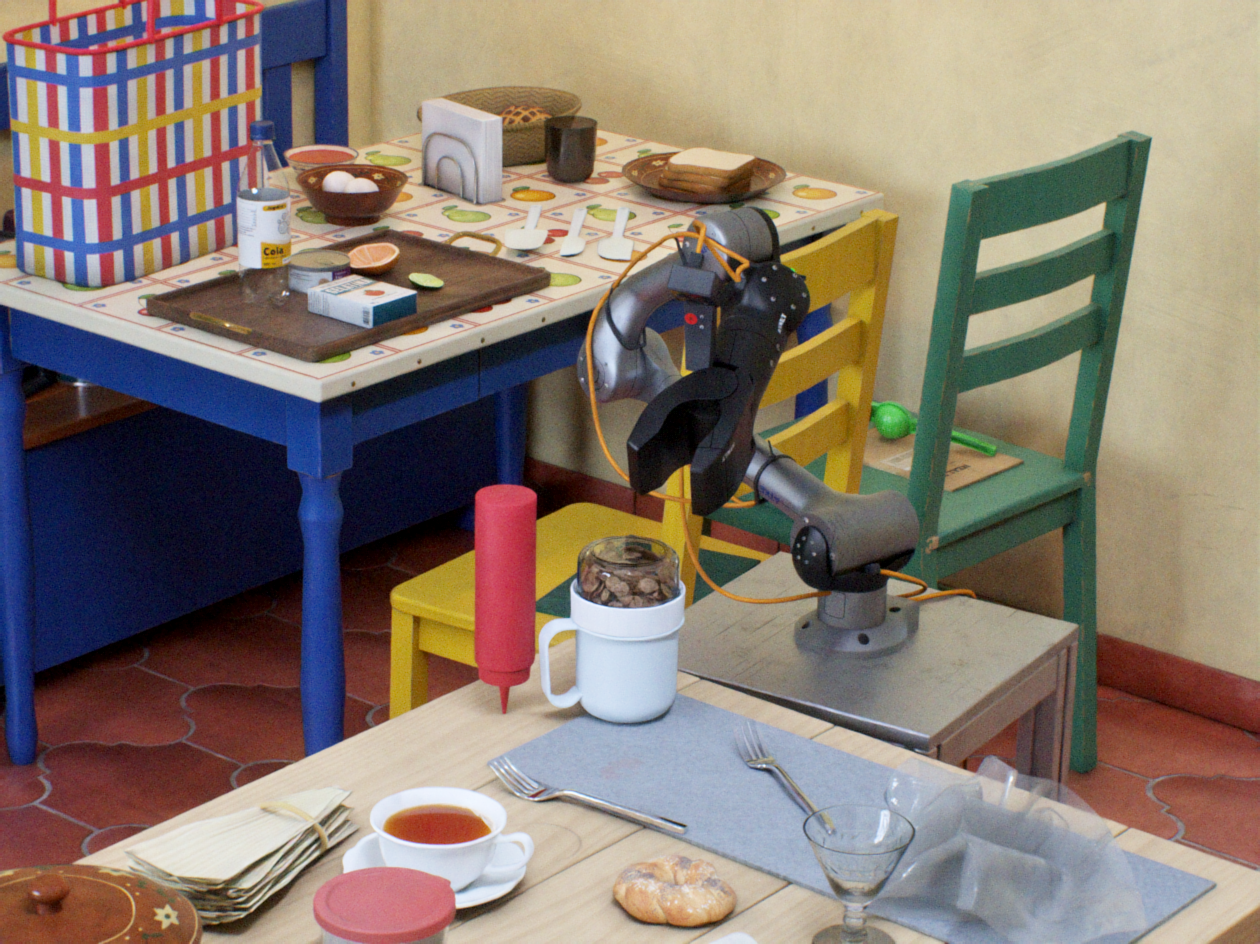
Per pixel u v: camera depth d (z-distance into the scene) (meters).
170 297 4.258
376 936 2.358
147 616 5.005
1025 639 3.083
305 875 2.579
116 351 4.323
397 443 5.366
